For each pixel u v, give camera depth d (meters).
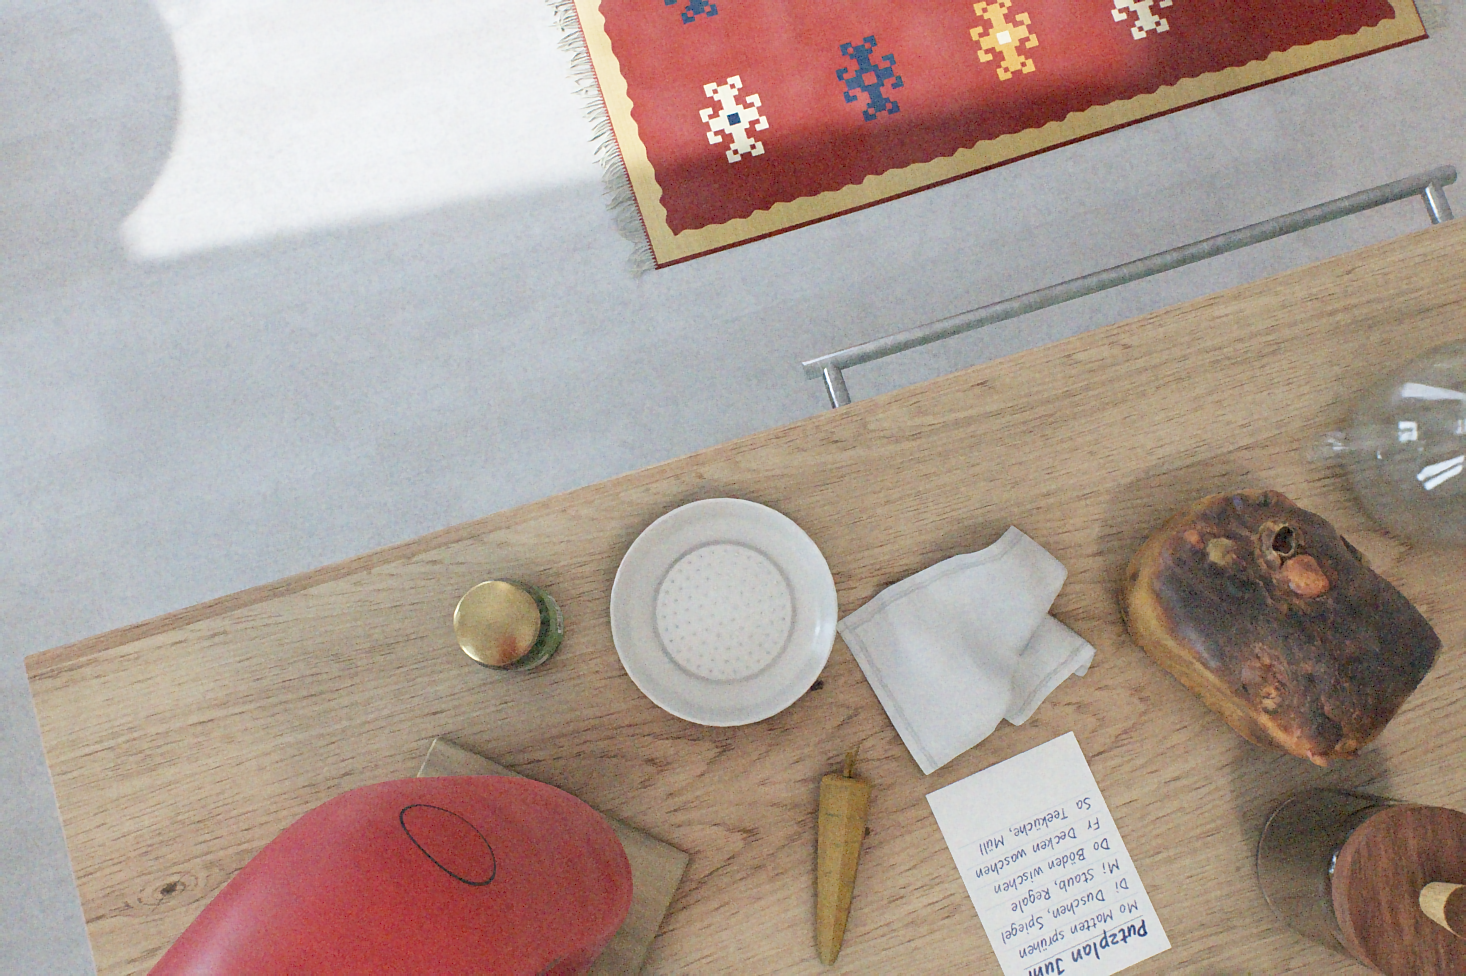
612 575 0.805
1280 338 0.821
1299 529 0.717
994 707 0.763
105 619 1.705
